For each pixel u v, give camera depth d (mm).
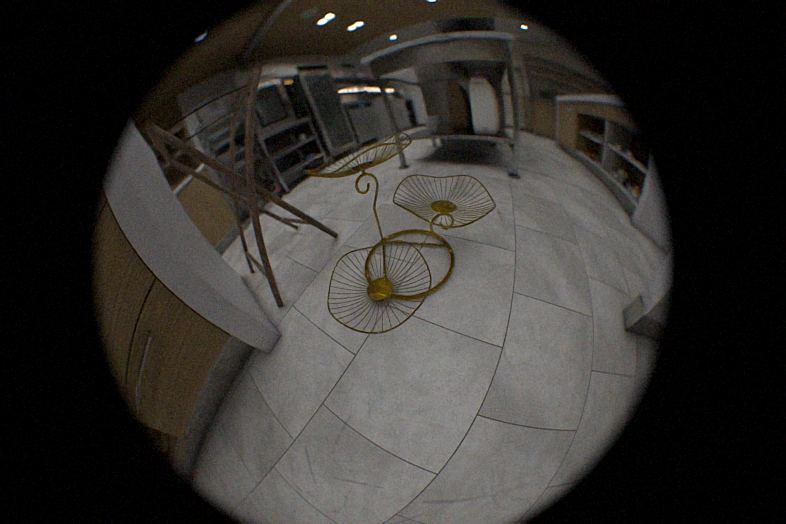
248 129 249
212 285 253
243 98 254
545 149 1078
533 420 136
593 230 311
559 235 377
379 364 330
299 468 161
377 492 118
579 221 369
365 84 2484
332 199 1036
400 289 416
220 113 835
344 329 410
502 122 856
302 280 582
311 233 800
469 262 437
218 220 1127
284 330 453
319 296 508
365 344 370
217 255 537
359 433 230
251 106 216
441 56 350
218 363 305
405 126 3189
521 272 361
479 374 254
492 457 121
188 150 144
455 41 231
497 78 536
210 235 1085
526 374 210
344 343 384
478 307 348
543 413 133
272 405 289
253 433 220
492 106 505
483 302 352
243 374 364
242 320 324
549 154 944
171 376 117
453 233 529
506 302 329
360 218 751
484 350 282
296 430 240
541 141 1410
